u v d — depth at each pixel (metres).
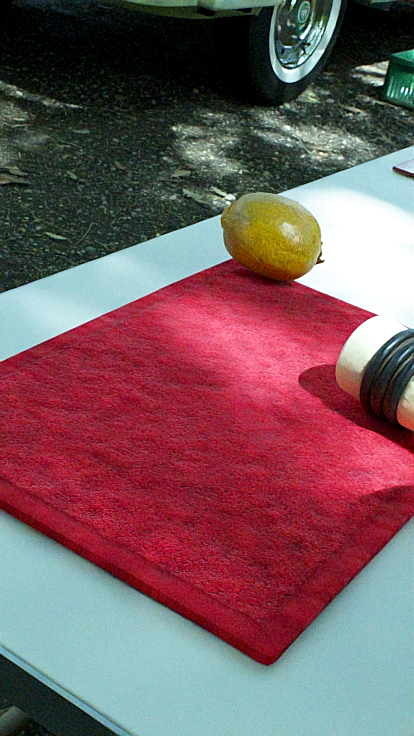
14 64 3.635
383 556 0.391
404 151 0.889
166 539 0.369
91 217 2.528
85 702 0.305
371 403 0.458
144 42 4.304
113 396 0.448
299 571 0.366
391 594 0.372
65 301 0.529
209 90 3.807
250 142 3.321
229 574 0.358
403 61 4.023
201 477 0.406
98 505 0.379
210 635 0.338
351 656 0.341
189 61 4.143
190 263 0.599
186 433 0.432
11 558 0.354
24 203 2.531
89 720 0.303
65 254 2.316
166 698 0.312
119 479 0.395
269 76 3.605
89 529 0.366
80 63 3.806
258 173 3.045
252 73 3.545
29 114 3.165
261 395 0.472
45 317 0.510
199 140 3.242
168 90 3.680
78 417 0.429
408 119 3.956
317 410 0.469
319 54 3.847
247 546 0.373
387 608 0.365
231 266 0.594
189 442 0.426
